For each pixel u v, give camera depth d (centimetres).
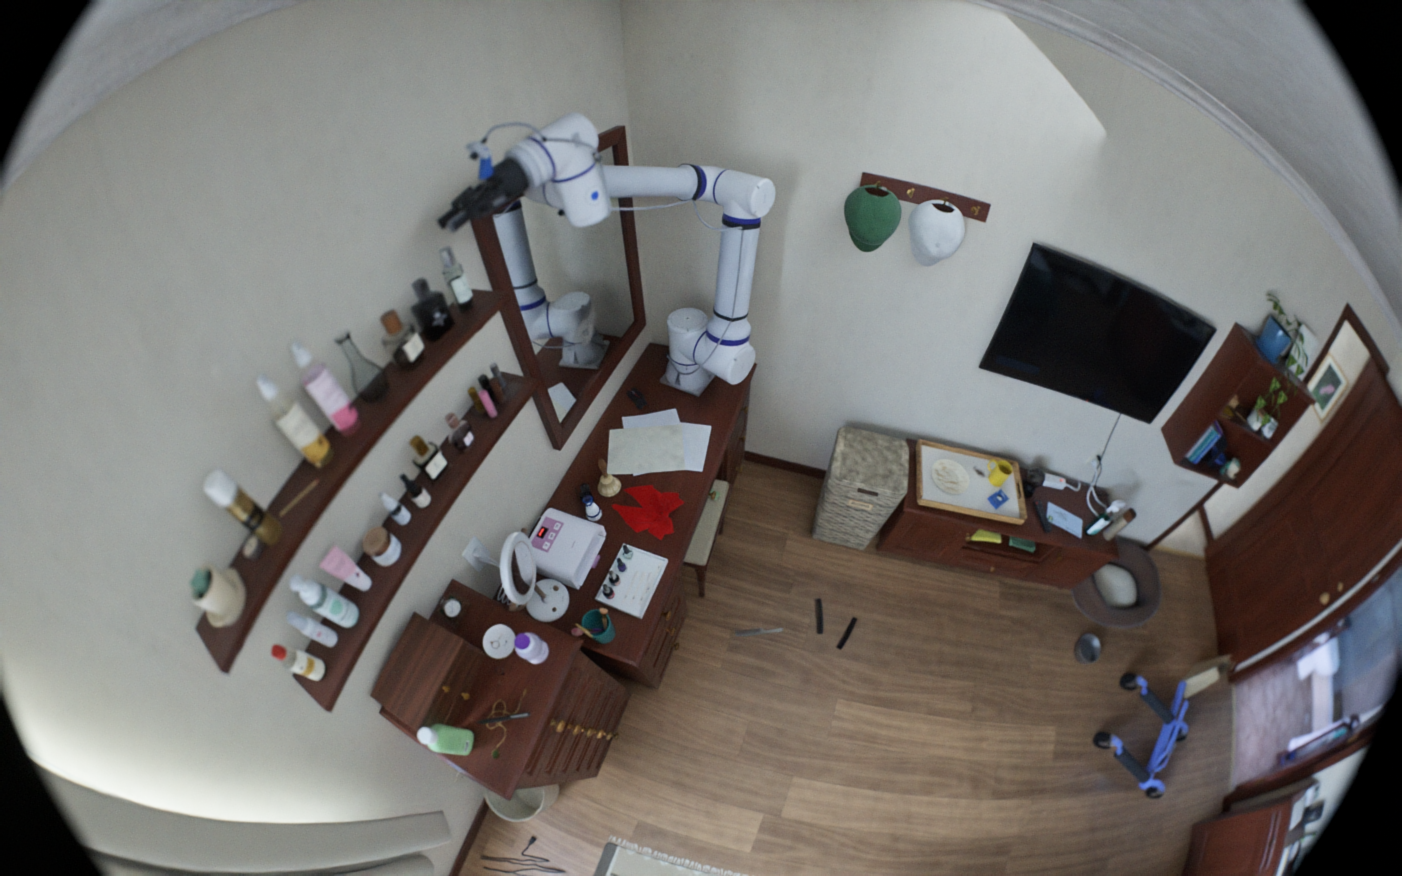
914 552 195.8
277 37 26.7
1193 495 144.4
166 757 21.1
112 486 22.7
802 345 182.7
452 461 90.5
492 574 124.4
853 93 103.7
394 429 79.5
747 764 149.5
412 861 63.9
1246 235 62.0
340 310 60.3
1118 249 98.9
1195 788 78.9
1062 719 139.8
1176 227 80.6
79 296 13.8
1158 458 143.5
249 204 37.1
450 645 81.1
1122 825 88.6
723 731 159.5
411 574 90.3
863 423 203.1
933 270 137.4
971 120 95.5
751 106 117.2
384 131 55.0
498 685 86.9
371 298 66.2
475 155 61.4
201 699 33.5
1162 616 159.2
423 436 88.2
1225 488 173.0
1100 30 51.8
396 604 85.9
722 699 168.8
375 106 50.7
